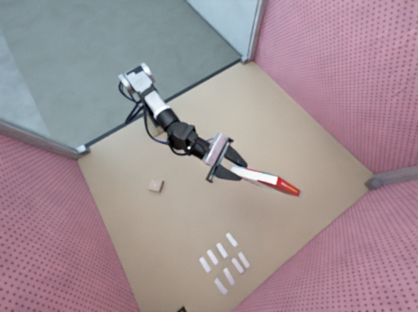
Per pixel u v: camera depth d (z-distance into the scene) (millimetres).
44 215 536
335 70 693
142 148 880
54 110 2019
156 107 471
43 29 2475
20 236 449
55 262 484
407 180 673
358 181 801
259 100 966
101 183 822
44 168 649
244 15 1852
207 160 404
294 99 959
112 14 2575
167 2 2652
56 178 670
